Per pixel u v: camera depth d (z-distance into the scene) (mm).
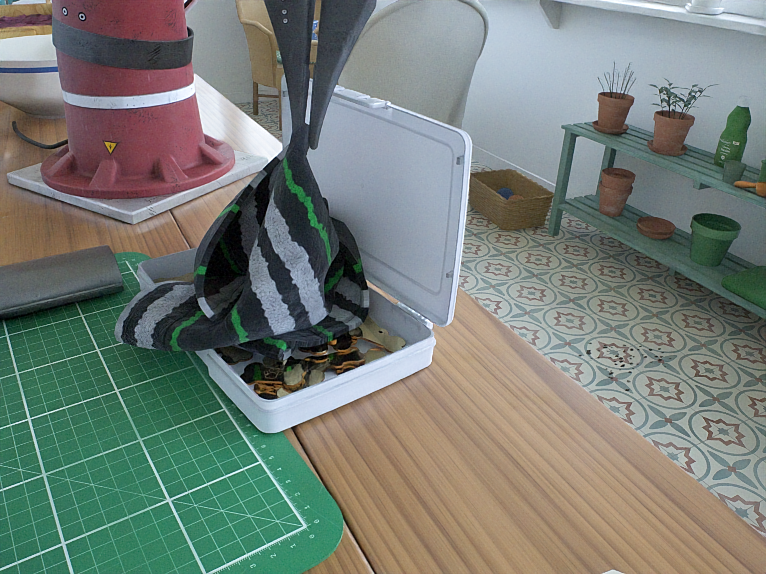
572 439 359
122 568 273
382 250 452
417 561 285
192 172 661
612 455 348
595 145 2740
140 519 297
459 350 432
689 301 2226
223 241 431
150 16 577
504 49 3142
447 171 375
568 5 2705
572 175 2904
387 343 426
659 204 2501
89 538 286
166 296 401
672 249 2252
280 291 366
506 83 3184
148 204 608
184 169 667
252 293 364
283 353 394
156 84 615
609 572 281
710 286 2023
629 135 2383
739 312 2170
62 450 334
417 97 2637
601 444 355
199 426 355
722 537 300
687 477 335
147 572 272
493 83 3276
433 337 407
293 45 371
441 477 330
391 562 284
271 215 368
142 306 394
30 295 434
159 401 372
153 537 288
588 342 1978
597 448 353
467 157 353
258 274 367
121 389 380
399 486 324
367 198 449
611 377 1821
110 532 289
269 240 368
